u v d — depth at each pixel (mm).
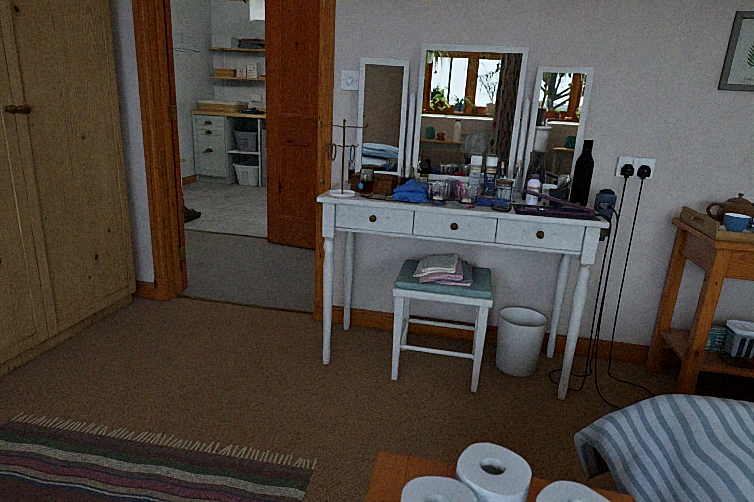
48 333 2155
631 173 2103
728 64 1961
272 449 1659
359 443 1710
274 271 3335
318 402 1928
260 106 6632
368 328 2577
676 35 1983
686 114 2053
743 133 2032
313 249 3865
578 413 1948
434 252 2423
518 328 2115
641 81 2051
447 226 1932
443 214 1922
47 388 1923
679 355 2011
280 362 2202
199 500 1431
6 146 1874
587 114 2124
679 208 2156
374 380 2101
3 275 1920
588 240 1830
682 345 2084
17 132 1909
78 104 2193
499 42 2114
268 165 3794
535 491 883
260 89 6569
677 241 2123
